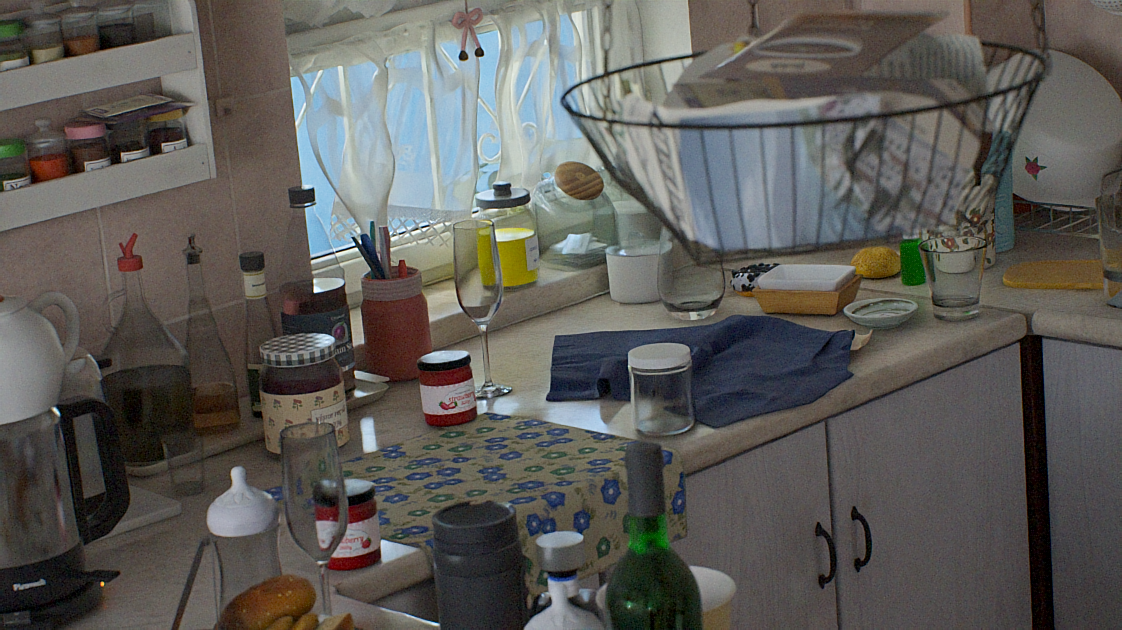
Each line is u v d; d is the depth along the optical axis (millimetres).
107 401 2990
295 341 3183
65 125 3188
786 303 3608
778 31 1790
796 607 3303
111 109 3168
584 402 3300
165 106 3186
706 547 3171
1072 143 3889
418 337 3449
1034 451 3622
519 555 2403
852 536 3364
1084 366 3534
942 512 3490
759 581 3247
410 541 2850
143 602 2741
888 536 3415
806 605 3316
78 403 2741
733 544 3205
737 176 1601
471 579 2381
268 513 2536
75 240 3217
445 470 3079
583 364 3399
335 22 3613
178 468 3179
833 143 1569
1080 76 3987
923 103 1582
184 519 2991
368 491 2775
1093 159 3908
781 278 3670
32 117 3154
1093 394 3535
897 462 3410
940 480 3478
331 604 2688
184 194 3322
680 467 3078
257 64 3377
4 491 2648
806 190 1600
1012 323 3508
